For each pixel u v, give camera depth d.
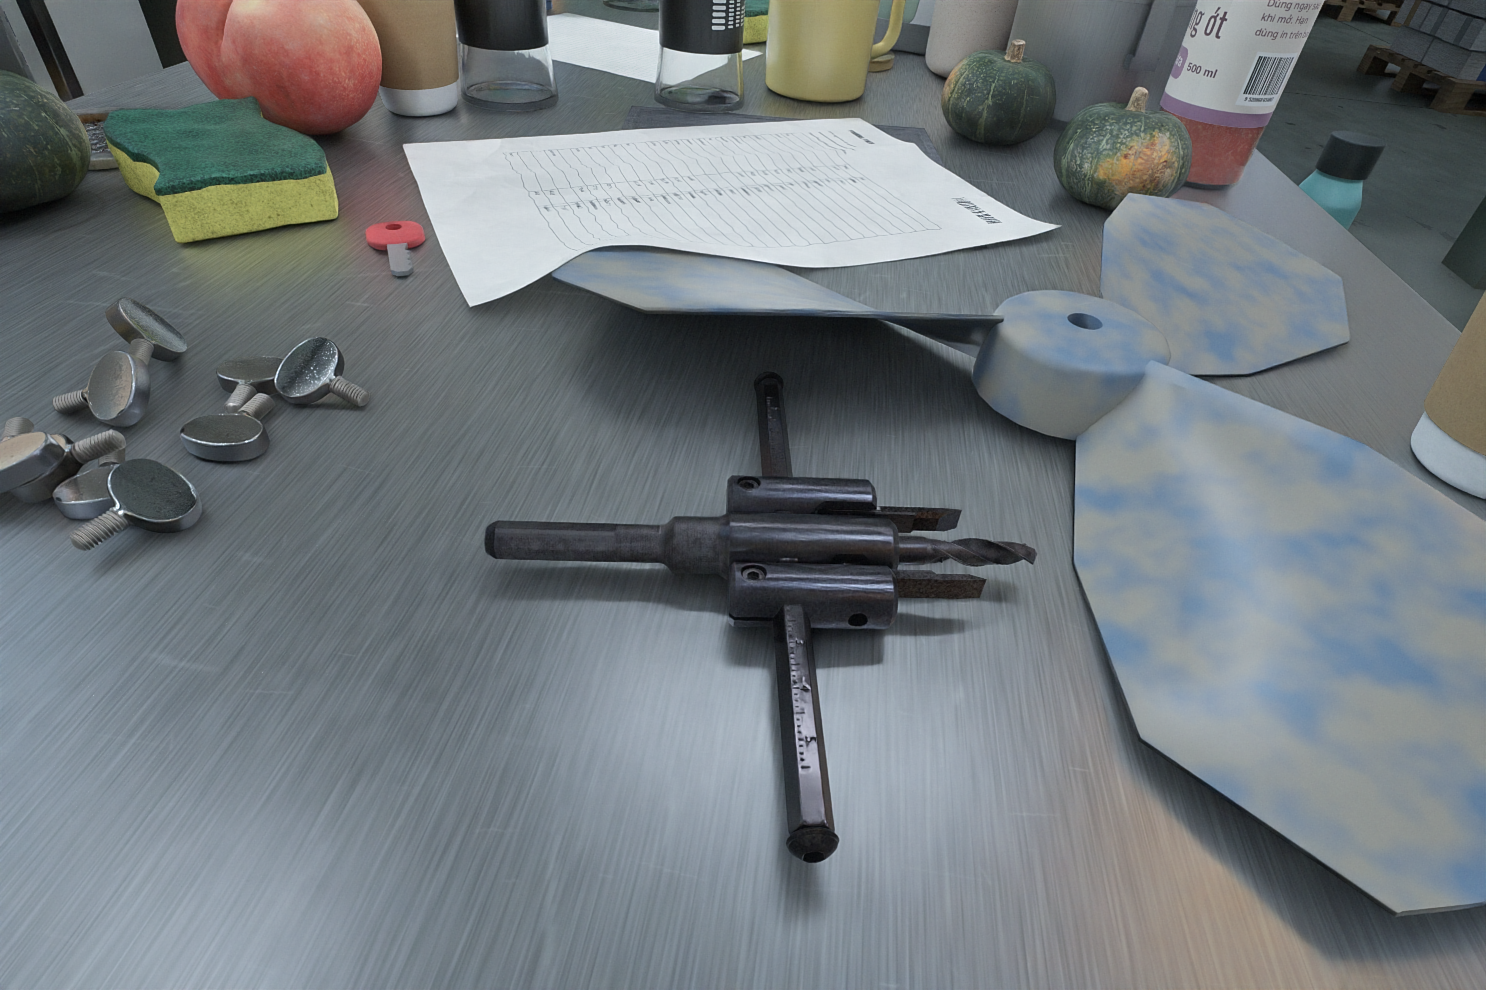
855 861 0.160
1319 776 0.168
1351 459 0.222
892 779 0.175
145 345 0.259
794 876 0.157
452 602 0.203
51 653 0.183
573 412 0.270
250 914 0.145
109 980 0.135
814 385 0.293
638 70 0.612
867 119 0.561
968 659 0.202
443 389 0.274
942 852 0.163
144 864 0.150
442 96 0.489
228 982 0.136
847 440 0.269
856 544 0.206
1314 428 0.231
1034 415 0.272
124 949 0.139
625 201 0.410
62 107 0.347
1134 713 0.186
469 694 0.183
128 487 0.211
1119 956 0.150
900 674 0.197
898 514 0.222
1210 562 0.215
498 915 0.148
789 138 0.509
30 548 0.206
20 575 0.200
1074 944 0.151
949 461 0.264
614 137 0.486
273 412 0.257
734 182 0.441
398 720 0.177
